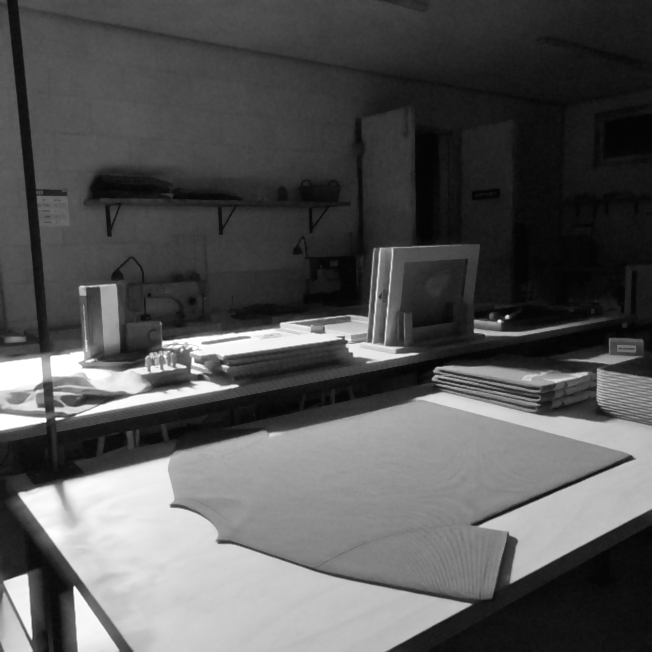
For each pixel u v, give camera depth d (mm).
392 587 743
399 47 4211
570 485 1028
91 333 1760
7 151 3395
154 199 3581
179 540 873
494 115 5686
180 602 725
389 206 4520
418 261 1815
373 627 669
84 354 1761
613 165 5962
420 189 7891
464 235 5398
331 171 4668
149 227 3885
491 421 1367
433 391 1662
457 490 1006
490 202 5152
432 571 767
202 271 4119
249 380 1481
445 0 3402
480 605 714
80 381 1379
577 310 2437
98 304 1781
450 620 685
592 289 6210
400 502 966
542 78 5184
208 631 671
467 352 1879
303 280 4601
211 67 4039
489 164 5125
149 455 1223
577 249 5709
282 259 4478
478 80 5176
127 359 1679
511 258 5044
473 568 772
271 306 4105
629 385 1356
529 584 768
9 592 1741
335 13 3546
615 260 6000
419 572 766
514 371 1603
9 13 1035
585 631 1995
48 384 1112
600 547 859
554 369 1616
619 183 5902
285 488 1031
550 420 1383
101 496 1033
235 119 4169
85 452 3359
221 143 4123
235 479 1075
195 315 3717
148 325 1923
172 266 3994
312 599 723
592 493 996
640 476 1061
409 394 1637
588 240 5897
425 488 1016
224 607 713
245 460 1166
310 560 800
